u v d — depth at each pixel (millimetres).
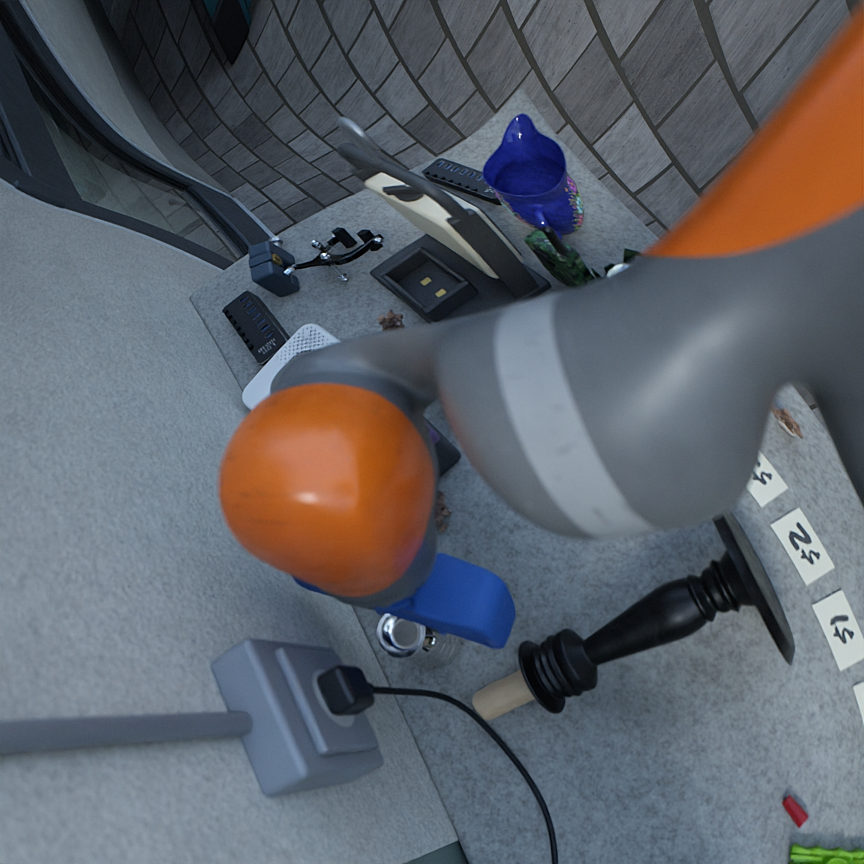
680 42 1053
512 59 1209
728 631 612
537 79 1186
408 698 790
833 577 539
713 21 1031
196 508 646
